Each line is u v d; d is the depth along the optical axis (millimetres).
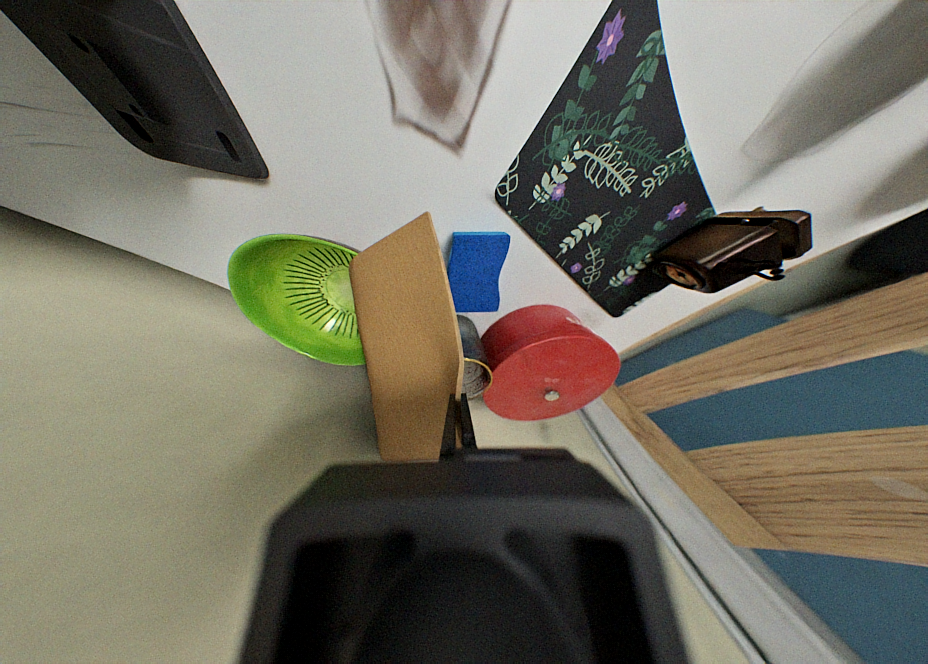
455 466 70
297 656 63
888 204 270
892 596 847
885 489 253
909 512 246
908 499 248
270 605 55
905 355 991
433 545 55
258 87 175
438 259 140
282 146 191
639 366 1443
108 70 163
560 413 348
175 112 176
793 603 927
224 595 155
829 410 999
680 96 195
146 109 172
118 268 239
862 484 258
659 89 188
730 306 1272
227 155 187
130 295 227
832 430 978
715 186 237
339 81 172
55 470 157
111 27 161
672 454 319
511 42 168
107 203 217
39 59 177
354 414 265
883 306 286
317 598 67
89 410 174
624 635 62
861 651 846
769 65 196
